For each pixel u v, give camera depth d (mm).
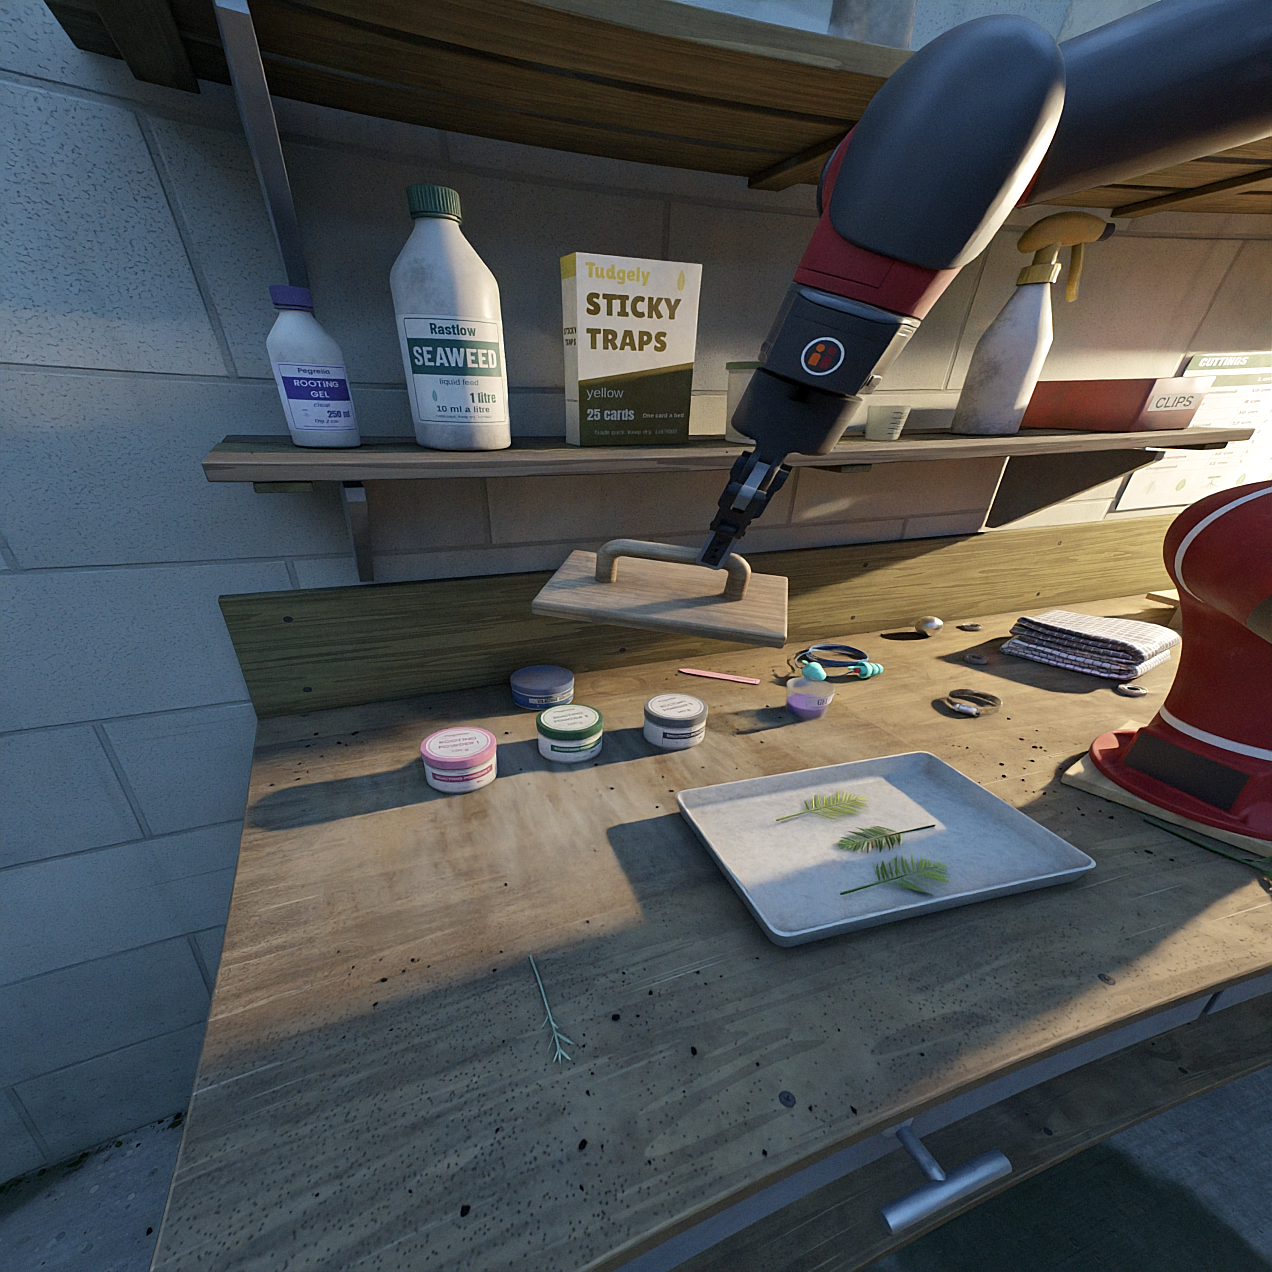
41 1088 1050
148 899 955
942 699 941
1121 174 476
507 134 660
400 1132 408
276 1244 367
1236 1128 1205
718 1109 420
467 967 507
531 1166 393
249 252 653
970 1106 554
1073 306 1024
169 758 864
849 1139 414
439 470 574
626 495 908
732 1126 412
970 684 989
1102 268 1009
